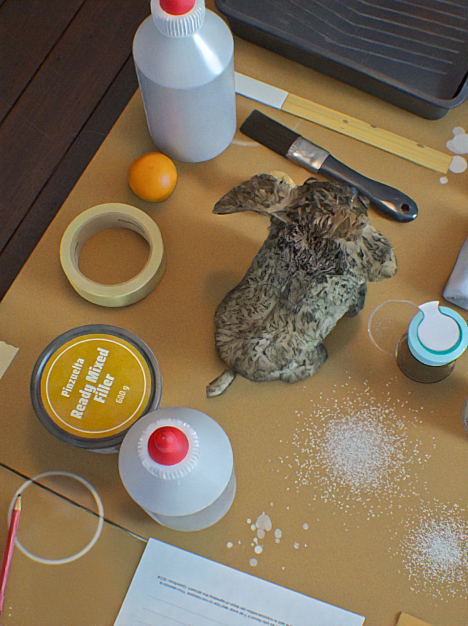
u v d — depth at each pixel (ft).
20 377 3.367
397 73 3.465
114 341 3.085
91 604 3.154
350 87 3.646
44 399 3.039
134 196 3.543
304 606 3.135
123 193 3.547
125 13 6.543
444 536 3.190
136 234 3.502
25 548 3.208
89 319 3.419
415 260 3.453
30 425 3.321
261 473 3.260
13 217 6.154
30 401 3.344
